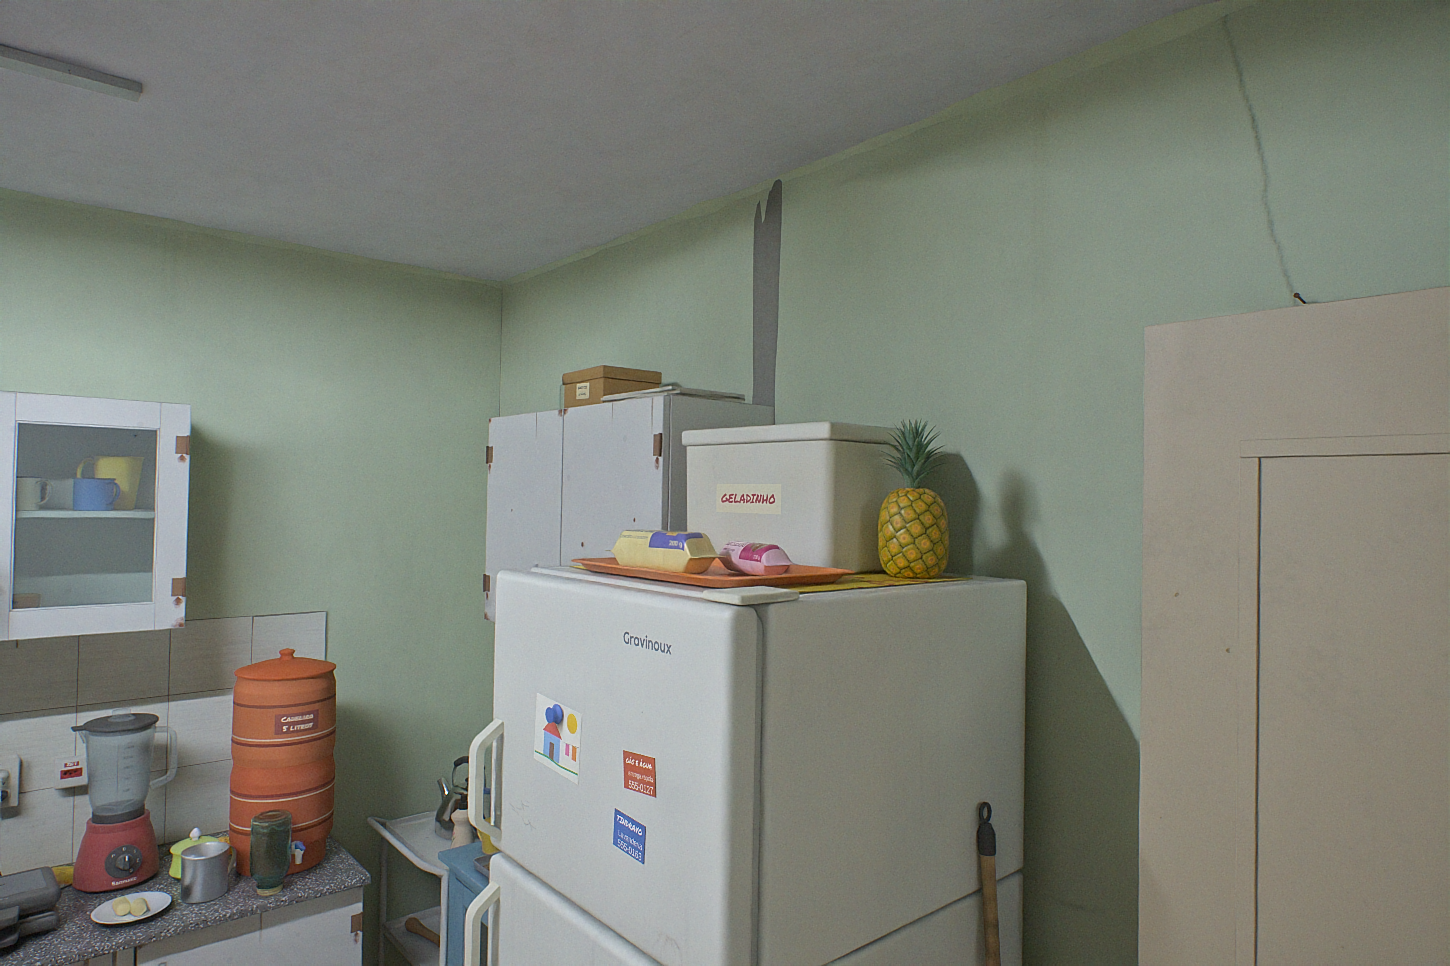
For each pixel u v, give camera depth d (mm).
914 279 1672
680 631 1054
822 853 1084
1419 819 950
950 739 1260
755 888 1027
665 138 1766
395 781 2768
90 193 2161
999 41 1374
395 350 2770
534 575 1356
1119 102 1378
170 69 1508
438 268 2819
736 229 2076
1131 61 1365
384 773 2746
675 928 1048
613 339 2468
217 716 2438
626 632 1141
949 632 1258
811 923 1072
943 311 1620
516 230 2404
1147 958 1160
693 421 1806
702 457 1593
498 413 2999
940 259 1628
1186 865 1127
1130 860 1336
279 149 1864
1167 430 1158
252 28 1371
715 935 991
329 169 1975
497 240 2506
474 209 2231
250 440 2501
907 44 1383
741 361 2050
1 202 2143
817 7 1285
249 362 2500
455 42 1409
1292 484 1048
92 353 2261
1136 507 1342
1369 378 993
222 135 1792
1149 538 1172
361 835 2700
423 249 2602
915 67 1457
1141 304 1344
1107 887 1362
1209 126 1275
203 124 1737
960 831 1276
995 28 1336
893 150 1719
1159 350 1168
